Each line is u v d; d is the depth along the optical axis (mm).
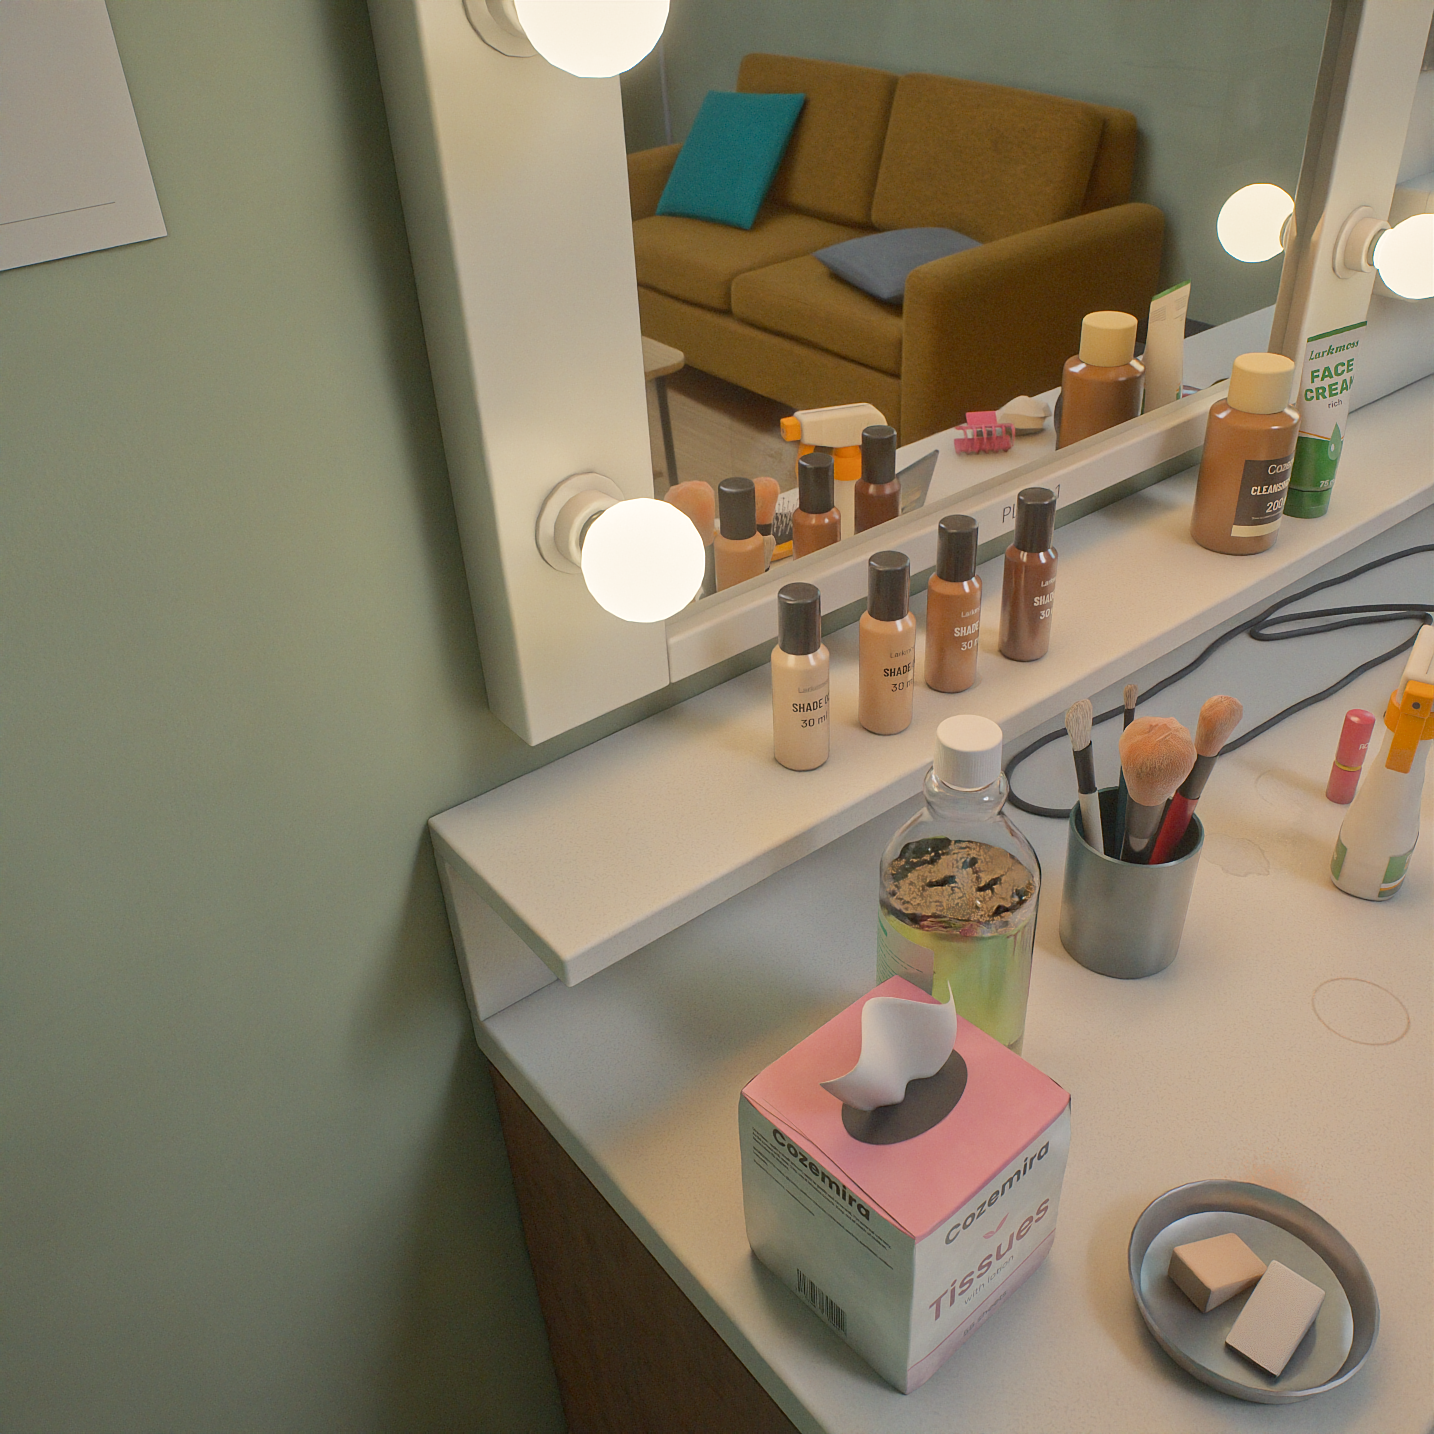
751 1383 681
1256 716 1070
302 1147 817
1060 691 842
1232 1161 727
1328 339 949
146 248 547
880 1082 594
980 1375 636
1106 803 855
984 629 904
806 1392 634
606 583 625
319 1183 839
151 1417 836
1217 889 906
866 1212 579
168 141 535
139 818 655
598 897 701
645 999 850
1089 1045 800
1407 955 846
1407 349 1185
